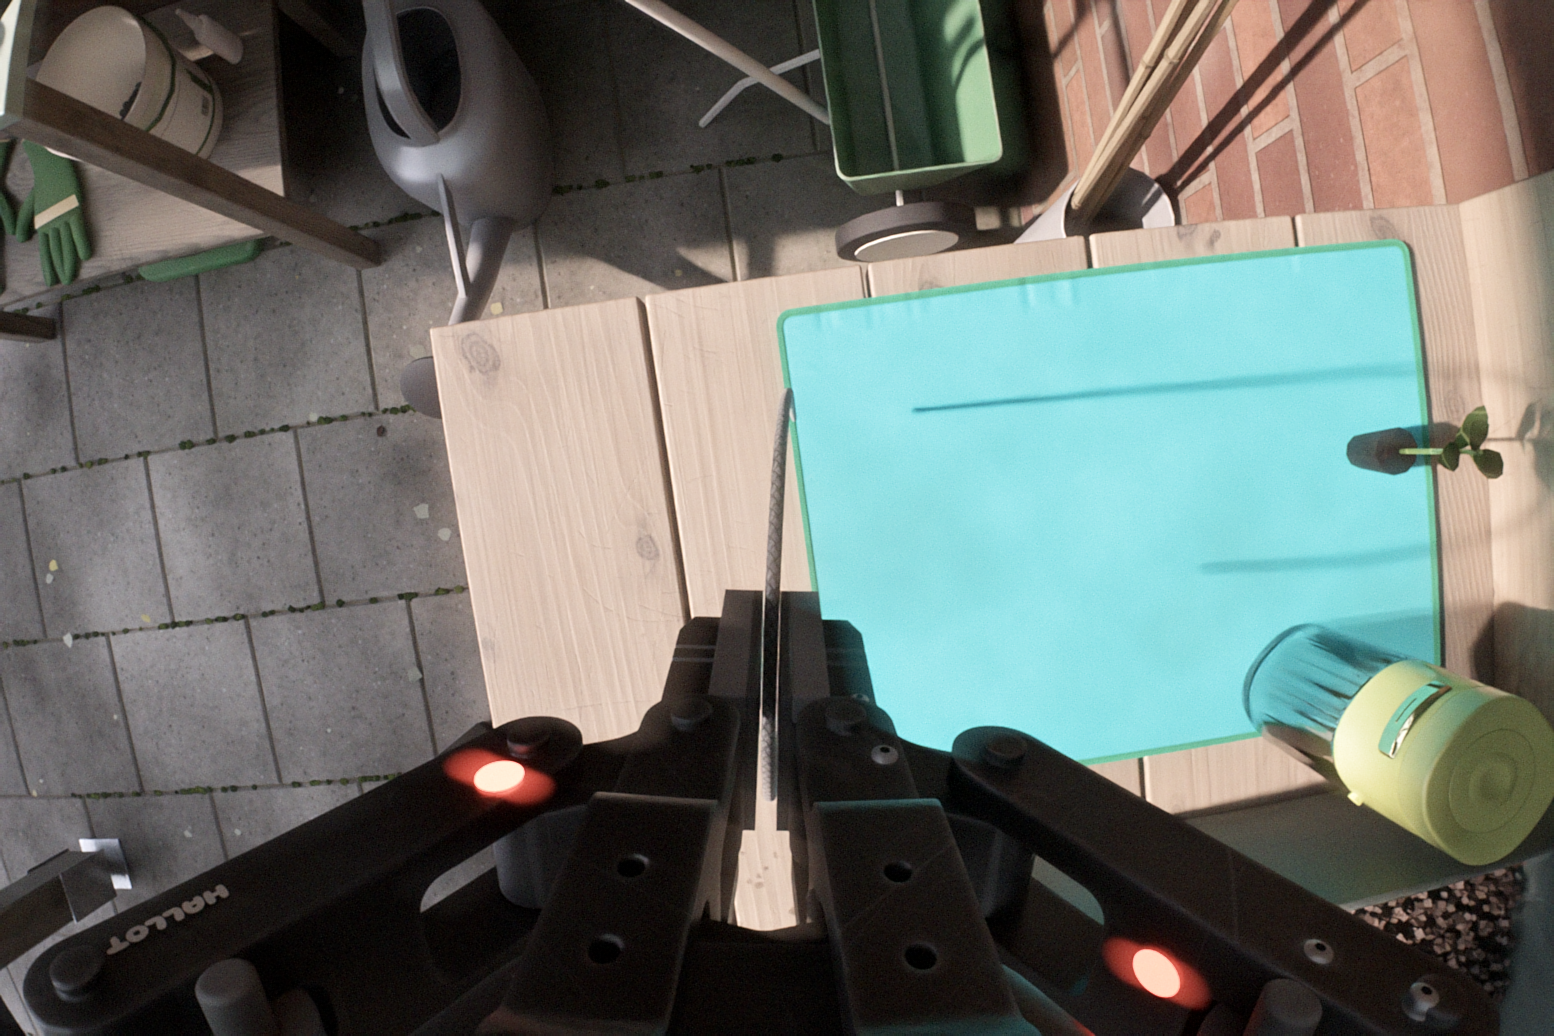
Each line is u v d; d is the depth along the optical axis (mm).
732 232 1218
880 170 1117
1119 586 387
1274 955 63
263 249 1232
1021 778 87
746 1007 60
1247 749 396
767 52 1194
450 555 1257
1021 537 386
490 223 1113
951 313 379
